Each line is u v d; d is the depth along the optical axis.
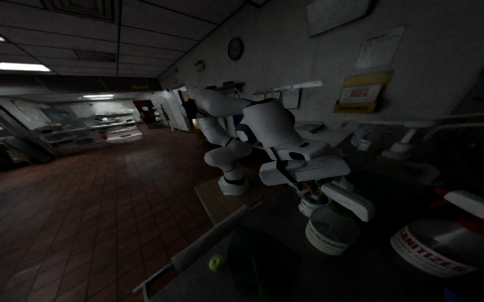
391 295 0.250
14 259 1.091
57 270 0.983
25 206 1.759
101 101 9.164
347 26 1.080
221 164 0.583
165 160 2.849
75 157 3.664
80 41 1.975
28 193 2.068
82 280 0.909
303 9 1.213
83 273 0.948
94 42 2.039
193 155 2.980
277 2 1.320
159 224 1.290
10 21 1.454
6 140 3.178
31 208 1.707
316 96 1.488
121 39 2.028
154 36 2.032
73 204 1.706
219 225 0.430
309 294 0.261
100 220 1.407
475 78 0.823
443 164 0.619
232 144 0.617
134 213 1.458
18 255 1.121
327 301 0.250
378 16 0.956
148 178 2.171
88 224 1.370
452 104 0.922
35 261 1.060
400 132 0.769
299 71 1.484
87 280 0.906
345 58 1.179
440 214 0.394
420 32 0.875
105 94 6.795
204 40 2.261
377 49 1.028
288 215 0.439
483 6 0.714
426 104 0.998
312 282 0.277
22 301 0.832
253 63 1.831
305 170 0.302
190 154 3.058
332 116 1.474
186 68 3.095
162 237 1.157
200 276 0.304
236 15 1.670
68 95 5.983
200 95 0.488
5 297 0.859
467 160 0.532
